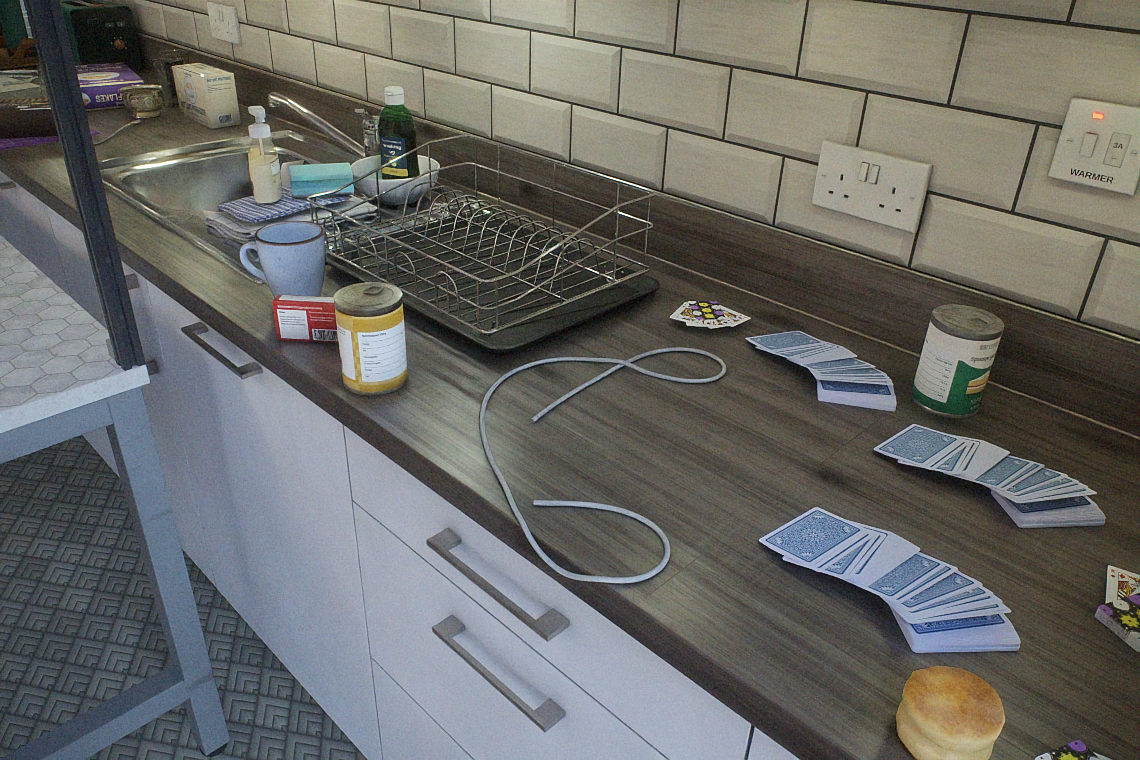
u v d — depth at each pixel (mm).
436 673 1098
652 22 1243
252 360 1192
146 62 2584
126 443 1229
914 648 670
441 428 929
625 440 919
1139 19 833
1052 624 700
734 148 1219
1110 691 641
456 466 869
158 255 1330
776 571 747
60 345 1237
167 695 1448
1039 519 807
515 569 869
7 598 1908
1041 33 897
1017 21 913
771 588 729
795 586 732
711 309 1190
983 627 681
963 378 952
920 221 1064
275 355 1069
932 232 1051
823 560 743
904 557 750
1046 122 926
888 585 714
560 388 1011
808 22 1078
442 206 1455
